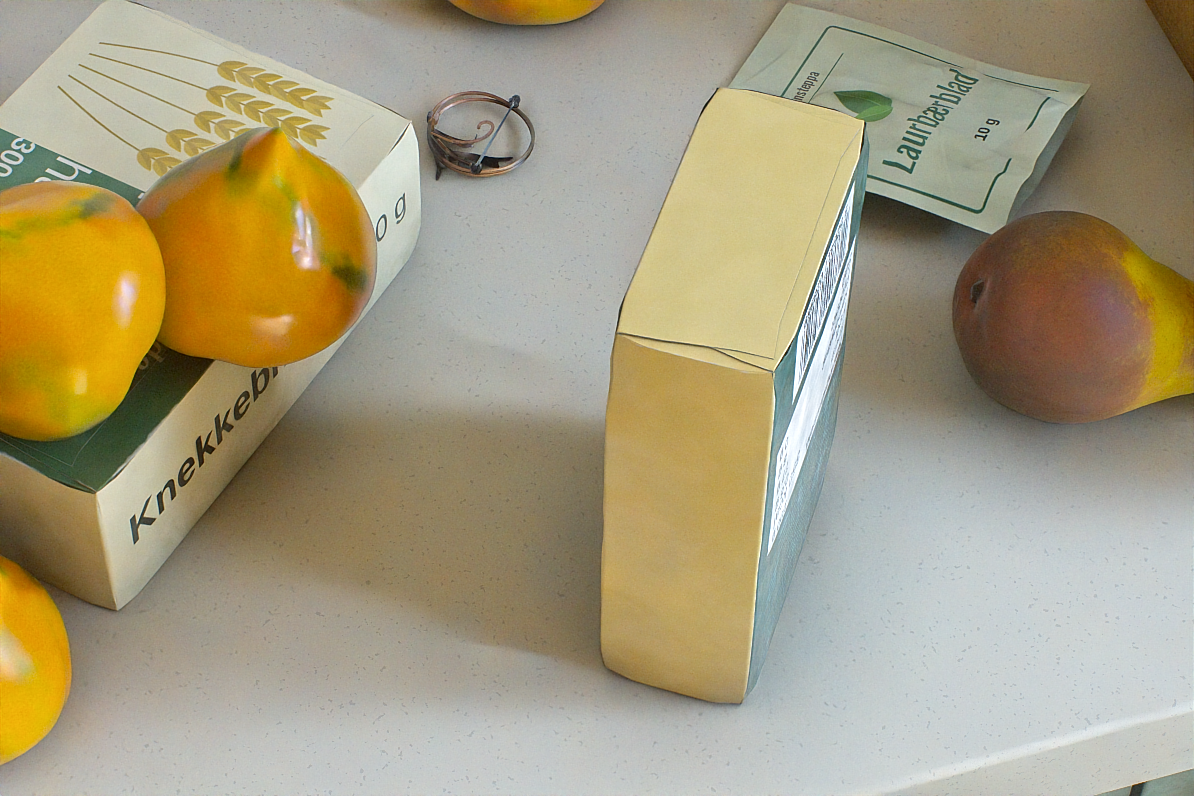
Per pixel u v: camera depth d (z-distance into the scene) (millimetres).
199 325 898
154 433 907
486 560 954
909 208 1055
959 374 1007
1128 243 967
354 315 916
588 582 949
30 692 884
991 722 918
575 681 925
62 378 864
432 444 984
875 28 1101
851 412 995
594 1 1099
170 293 897
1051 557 959
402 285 1028
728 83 1093
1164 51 1107
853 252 892
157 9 1113
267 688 922
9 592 882
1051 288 946
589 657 931
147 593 944
